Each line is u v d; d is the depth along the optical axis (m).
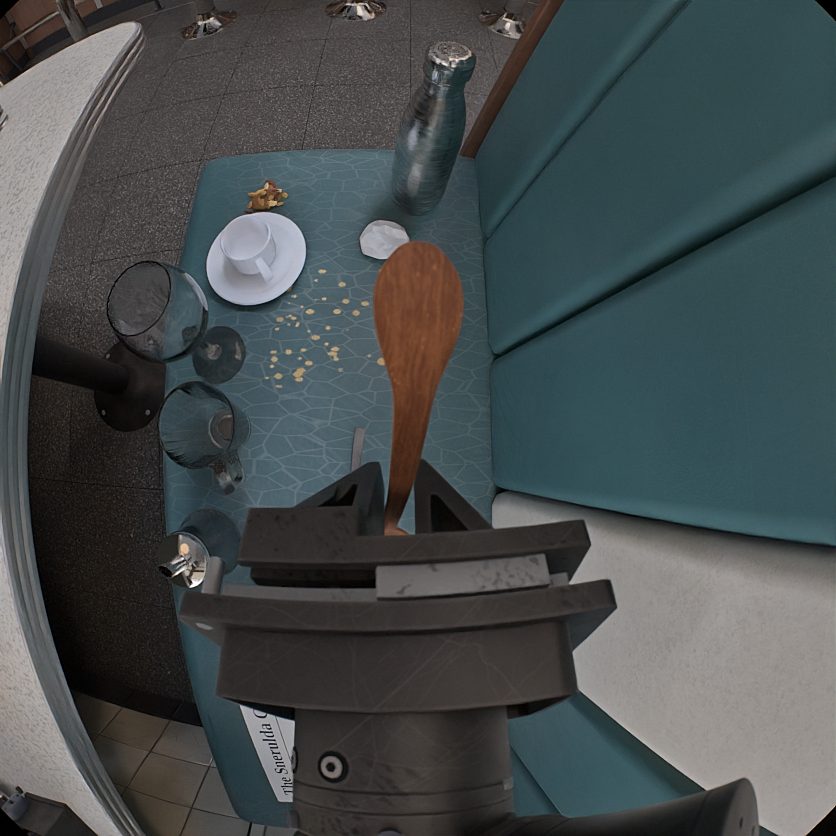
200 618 0.082
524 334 0.409
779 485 0.127
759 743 0.093
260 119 0.970
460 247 0.518
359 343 0.491
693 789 0.122
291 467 0.469
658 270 0.225
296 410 0.475
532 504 0.386
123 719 0.638
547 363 0.349
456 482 0.492
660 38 0.144
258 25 1.002
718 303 0.163
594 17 0.196
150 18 0.948
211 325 0.469
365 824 0.053
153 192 0.912
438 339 0.103
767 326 0.133
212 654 0.433
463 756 0.067
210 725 0.420
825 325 0.101
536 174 0.362
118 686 0.770
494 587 0.089
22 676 0.146
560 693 0.070
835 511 0.095
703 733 0.132
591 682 0.247
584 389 0.293
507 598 0.084
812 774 0.050
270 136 0.969
